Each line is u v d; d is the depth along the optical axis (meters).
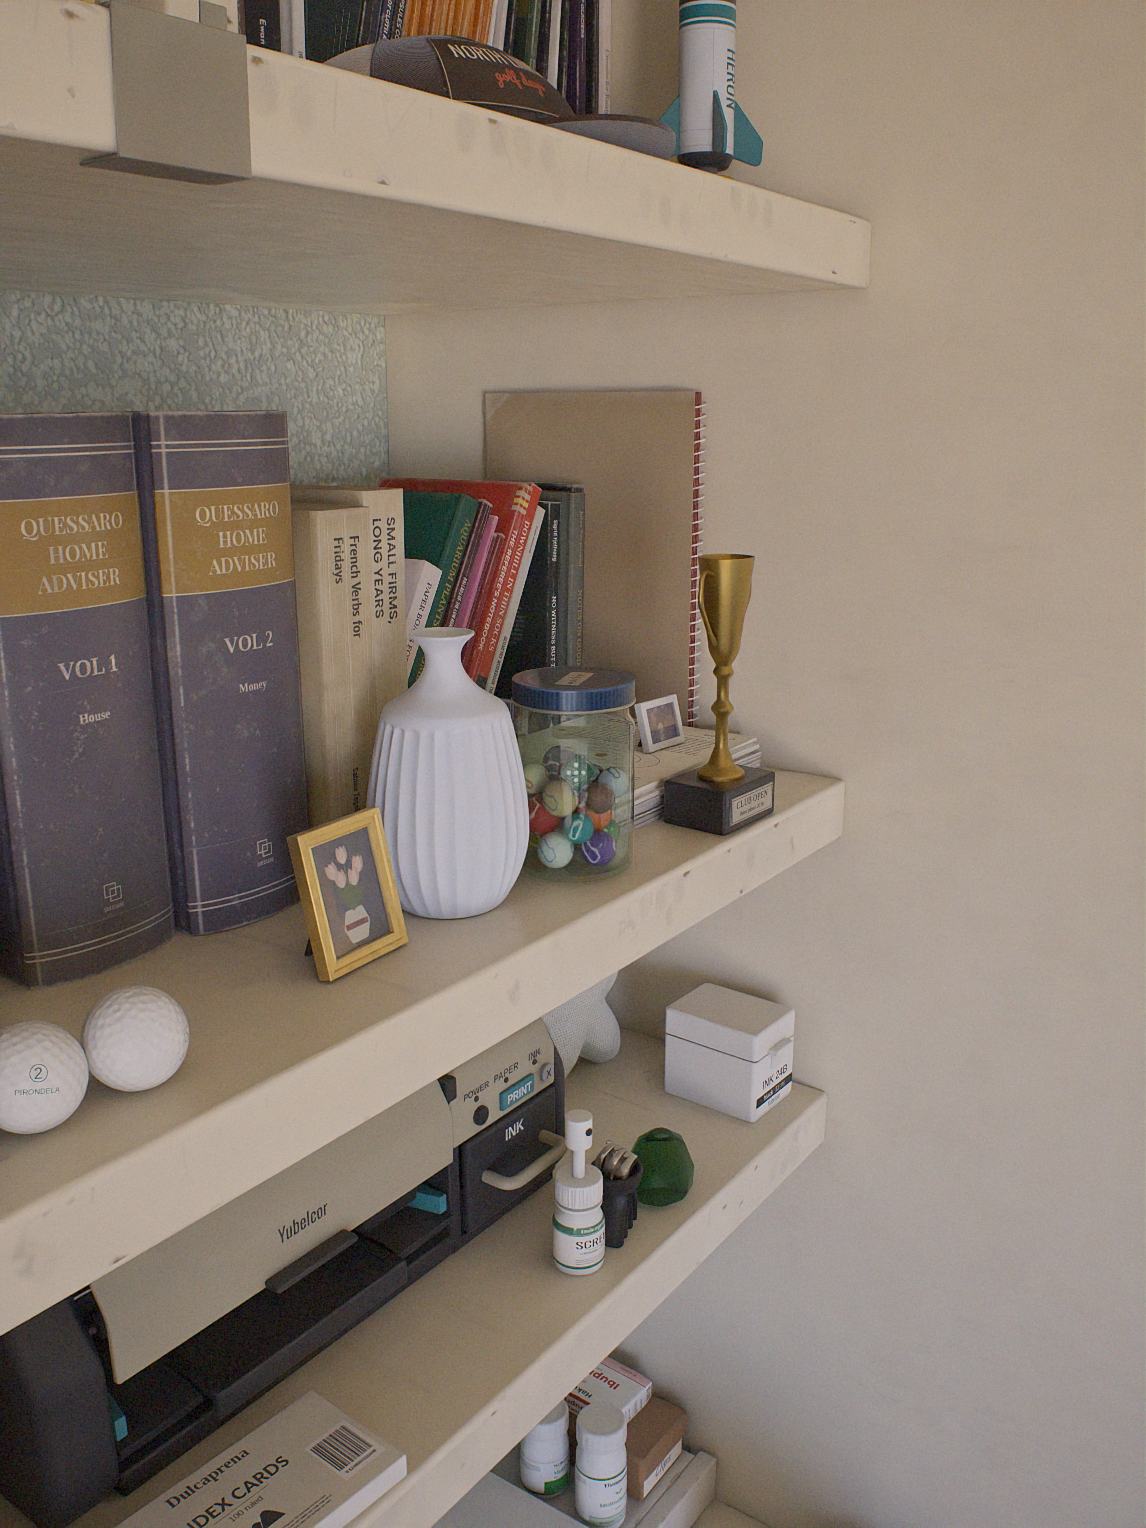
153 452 0.614
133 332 0.942
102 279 0.801
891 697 0.935
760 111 0.901
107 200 0.506
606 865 0.786
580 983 0.711
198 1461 0.660
